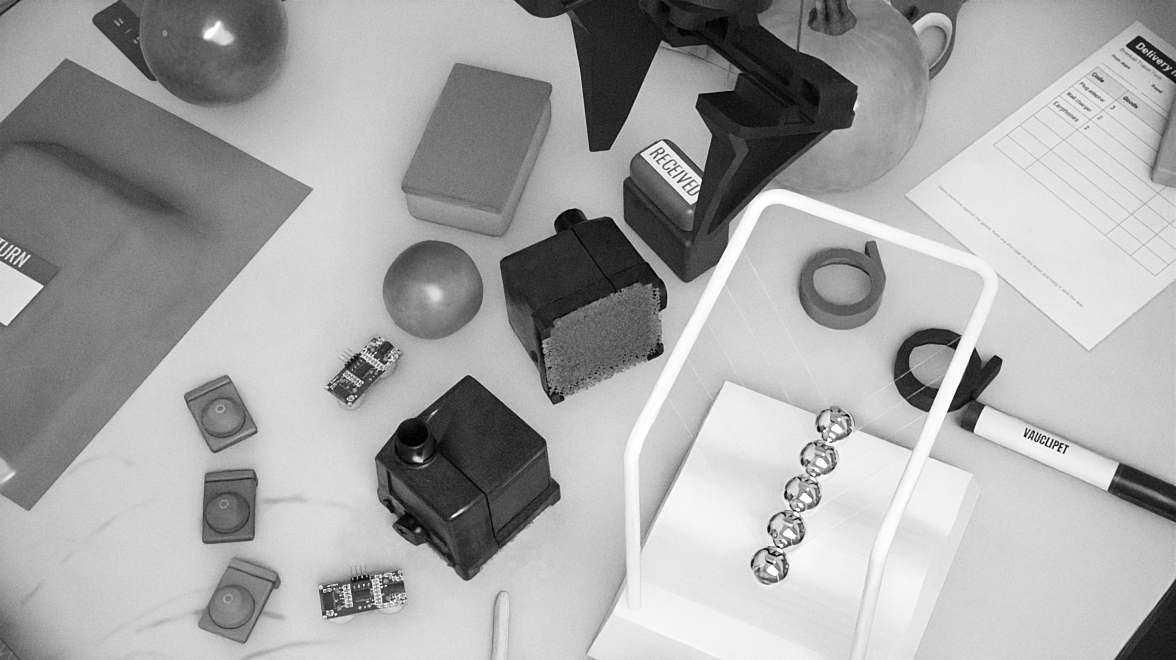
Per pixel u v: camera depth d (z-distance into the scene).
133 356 1.140
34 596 1.060
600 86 0.855
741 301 1.151
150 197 1.188
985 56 1.248
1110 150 1.203
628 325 1.099
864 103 1.105
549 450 1.100
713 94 0.764
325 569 1.064
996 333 1.134
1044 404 1.108
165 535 1.078
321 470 1.098
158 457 1.105
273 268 1.174
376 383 1.128
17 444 1.099
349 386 1.111
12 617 1.054
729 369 1.126
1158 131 1.210
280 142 1.226
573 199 1.195
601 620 1.043
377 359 1.121
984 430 1.086
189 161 1.217
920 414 1.106
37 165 1.164
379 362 1.120
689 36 0.802
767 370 1.125
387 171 1.211
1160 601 1.041
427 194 1.159
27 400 1.102
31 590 1.062
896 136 1.127
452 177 1.162
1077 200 1.183
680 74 1.247
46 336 1.107
